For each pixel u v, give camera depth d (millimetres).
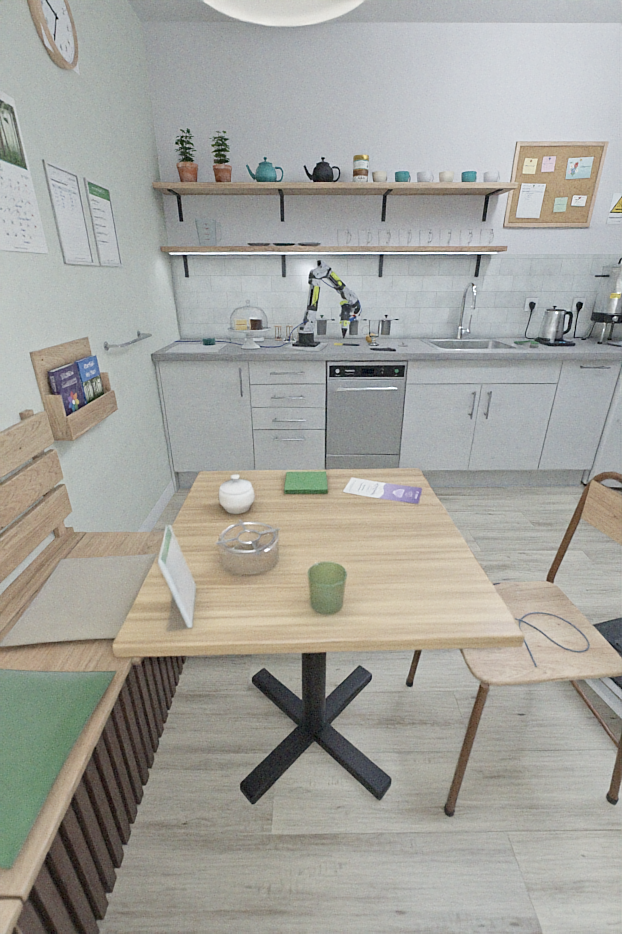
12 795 736
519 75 2415
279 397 2516
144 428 2324
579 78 2422
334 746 1256
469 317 2931
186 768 1240
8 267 1273
